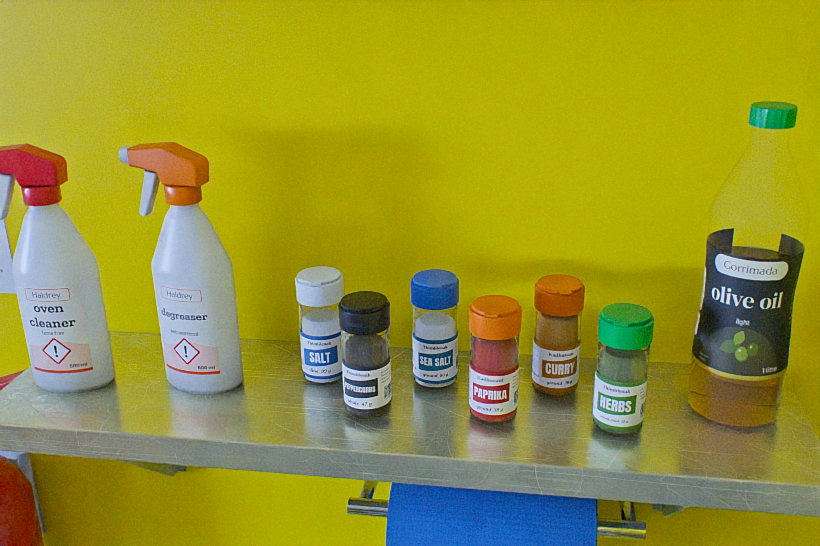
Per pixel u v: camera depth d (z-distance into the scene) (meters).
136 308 0.953
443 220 0.857
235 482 1.020
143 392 0.836
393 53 0.804
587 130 0.802
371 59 0.810
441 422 0.775
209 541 1.060
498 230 0.852
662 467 0.705
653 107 0.785
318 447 0.742
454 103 0.813
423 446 0.740
